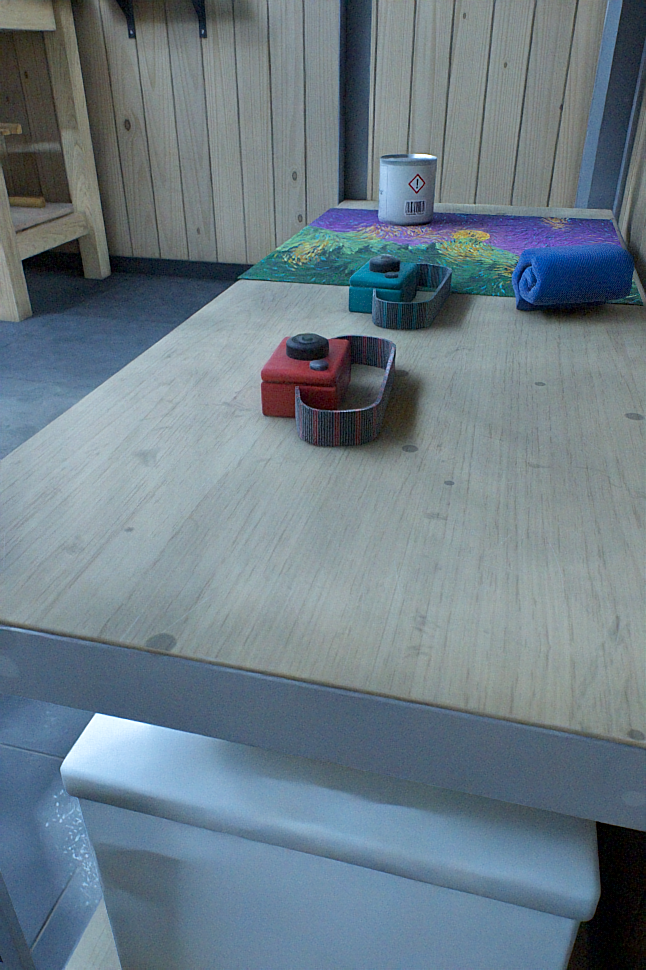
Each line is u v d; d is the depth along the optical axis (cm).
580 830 40.4
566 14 203.2
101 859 48.4
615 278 61.9
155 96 241.2
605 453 42.6
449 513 37.2
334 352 47.9
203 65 233.2
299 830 40.8
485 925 41.3
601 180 105.1
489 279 74.4
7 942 44.1
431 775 28.0
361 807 41.7
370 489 39.2
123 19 232.4
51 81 247.4
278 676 27.9
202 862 45.6
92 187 253.6
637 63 97.5
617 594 31.6
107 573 33.0
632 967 55.2
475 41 211.5
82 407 48.4
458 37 212.1
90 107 248.3
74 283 262.1
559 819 41.0
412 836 40.1
